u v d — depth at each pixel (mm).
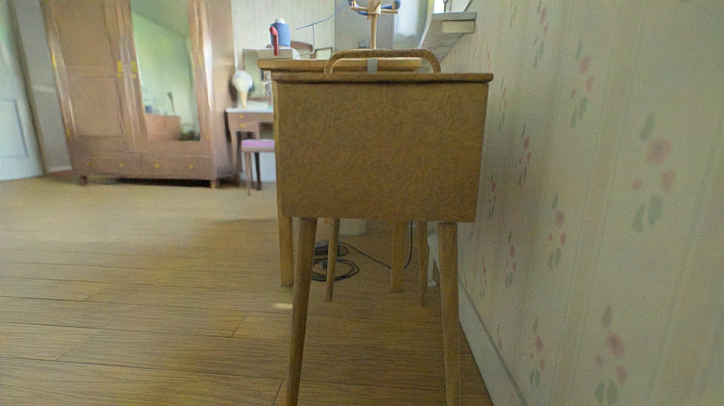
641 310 292
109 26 2696
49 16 2713
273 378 683
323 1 3038
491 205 698
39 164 3644
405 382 675
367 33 997
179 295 1023
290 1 3064
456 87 424
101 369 702
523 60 558
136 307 951
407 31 1869
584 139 382
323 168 465
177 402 618
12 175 3381
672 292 262
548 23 475
